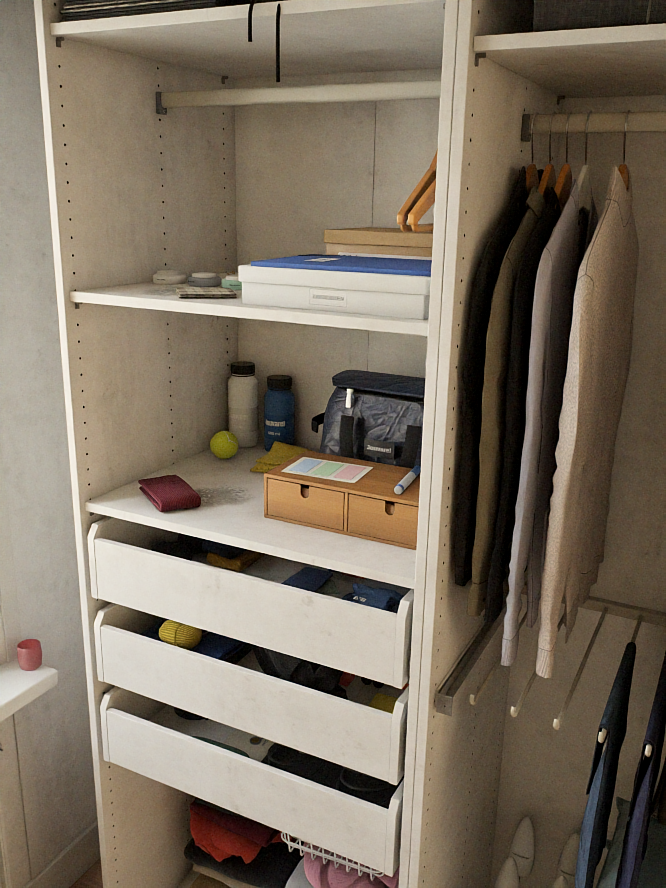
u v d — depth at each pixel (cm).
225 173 189.9
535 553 140.5
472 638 156.1
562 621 166.2
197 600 155.5
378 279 126.7
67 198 148.6
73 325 154.5
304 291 133.6
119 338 166.4
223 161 188.6
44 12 138.0
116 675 171.3
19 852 209.9
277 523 155.6
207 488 173.4
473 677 162.3
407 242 154.1
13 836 207.1
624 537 173.2
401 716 141.2
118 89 155.8
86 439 162.2
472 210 119.2
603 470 155.8
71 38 142.3
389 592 151.3
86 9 136.1
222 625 154.2
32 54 176.7
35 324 188.6
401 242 154.6
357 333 189.6
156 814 204.2
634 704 181.6
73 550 211.0
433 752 144.3
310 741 151.5
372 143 176.6
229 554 173.8
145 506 162.7
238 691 156.6
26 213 181.6
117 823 190.3
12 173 176.7
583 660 152.1
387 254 156.9
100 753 180.9
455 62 109.7
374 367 189.8
